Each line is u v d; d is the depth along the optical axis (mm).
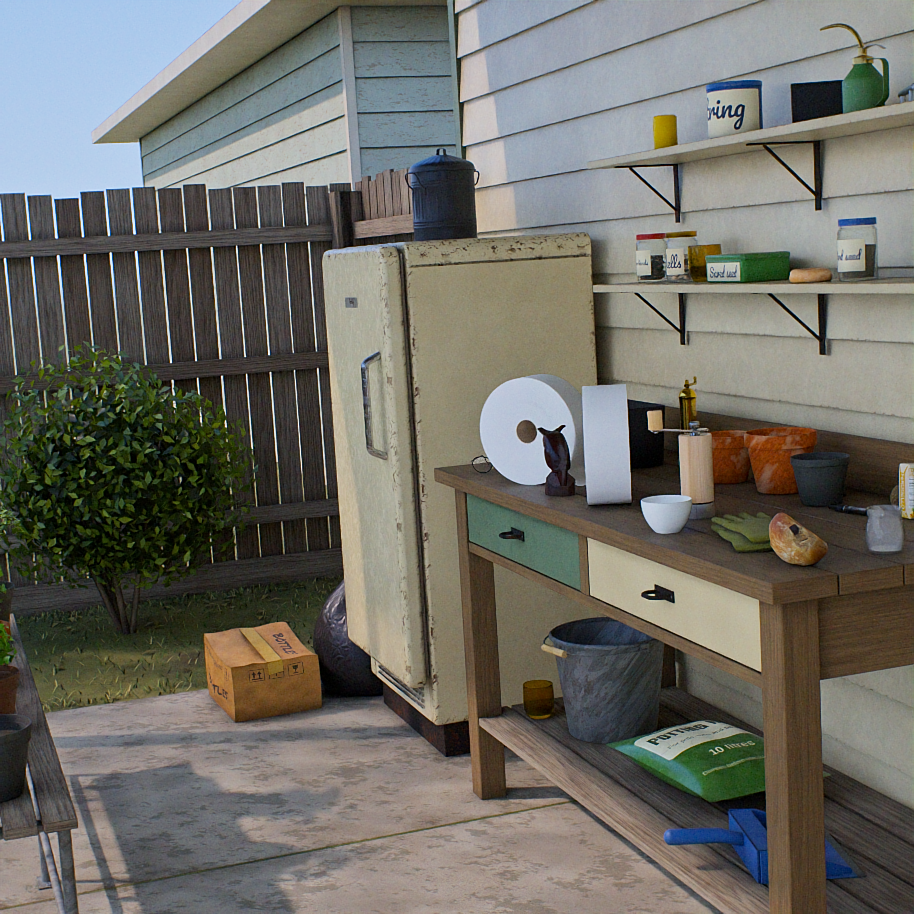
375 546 4386
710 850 2966
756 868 2803
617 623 3839
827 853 2910
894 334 3068
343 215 6586
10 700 3159
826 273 3017
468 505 3817
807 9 3257
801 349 3415
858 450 3179
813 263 3317
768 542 2619
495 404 3546
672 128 3654
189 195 6479
